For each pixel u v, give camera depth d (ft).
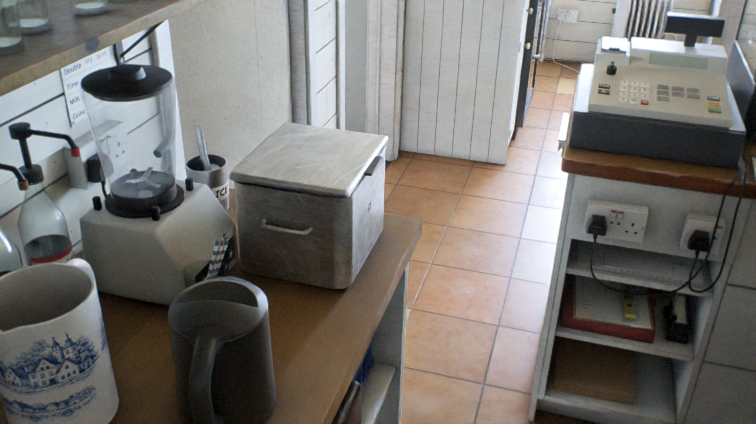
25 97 4.188
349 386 4.029
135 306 4.356
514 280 9.892
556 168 12.956
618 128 6.106
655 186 6.035
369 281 4.629
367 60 12.379
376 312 4.353
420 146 13.335
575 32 17.952
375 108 12.704
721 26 6.560
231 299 3.391
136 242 4.135
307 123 8.661
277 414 3.615
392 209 11.542
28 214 4.002
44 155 4.414
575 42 18.062
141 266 4.210
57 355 3.138
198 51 8.418
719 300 6.394
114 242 4.184
